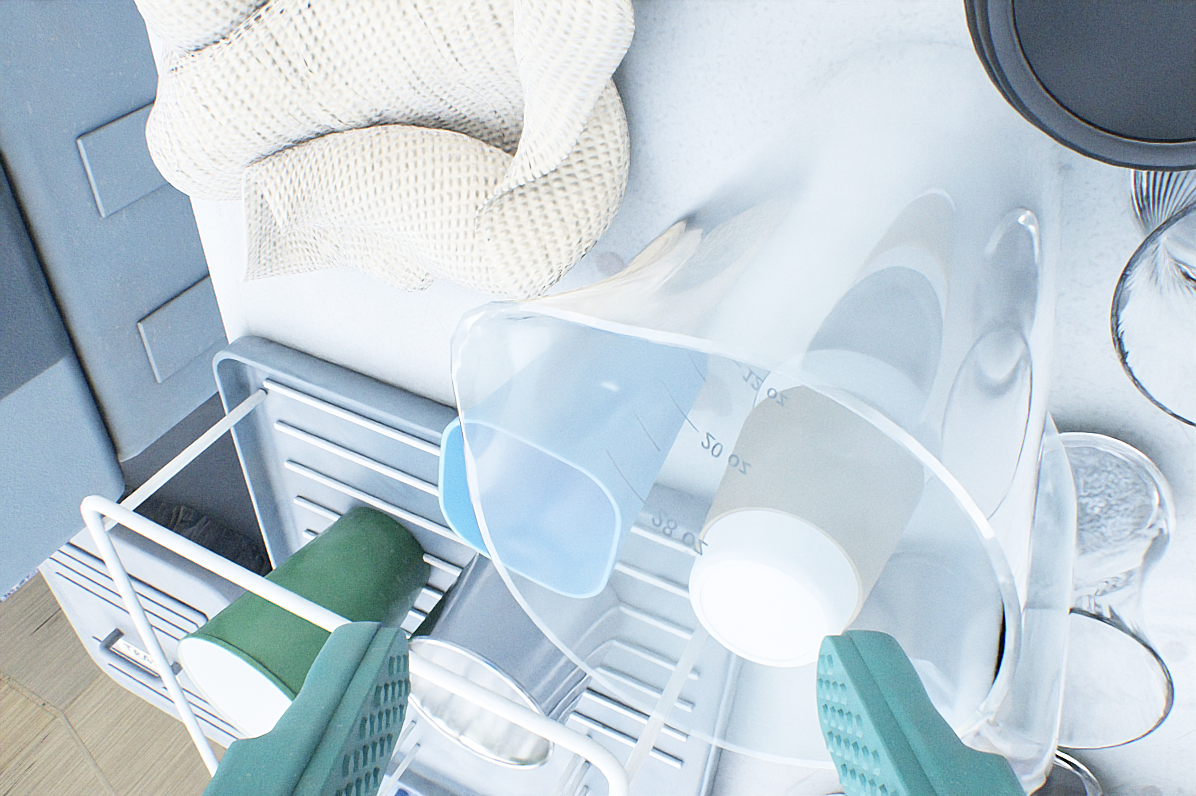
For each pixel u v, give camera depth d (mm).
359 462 492
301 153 302
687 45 283
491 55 285
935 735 112
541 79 269
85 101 594
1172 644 323
